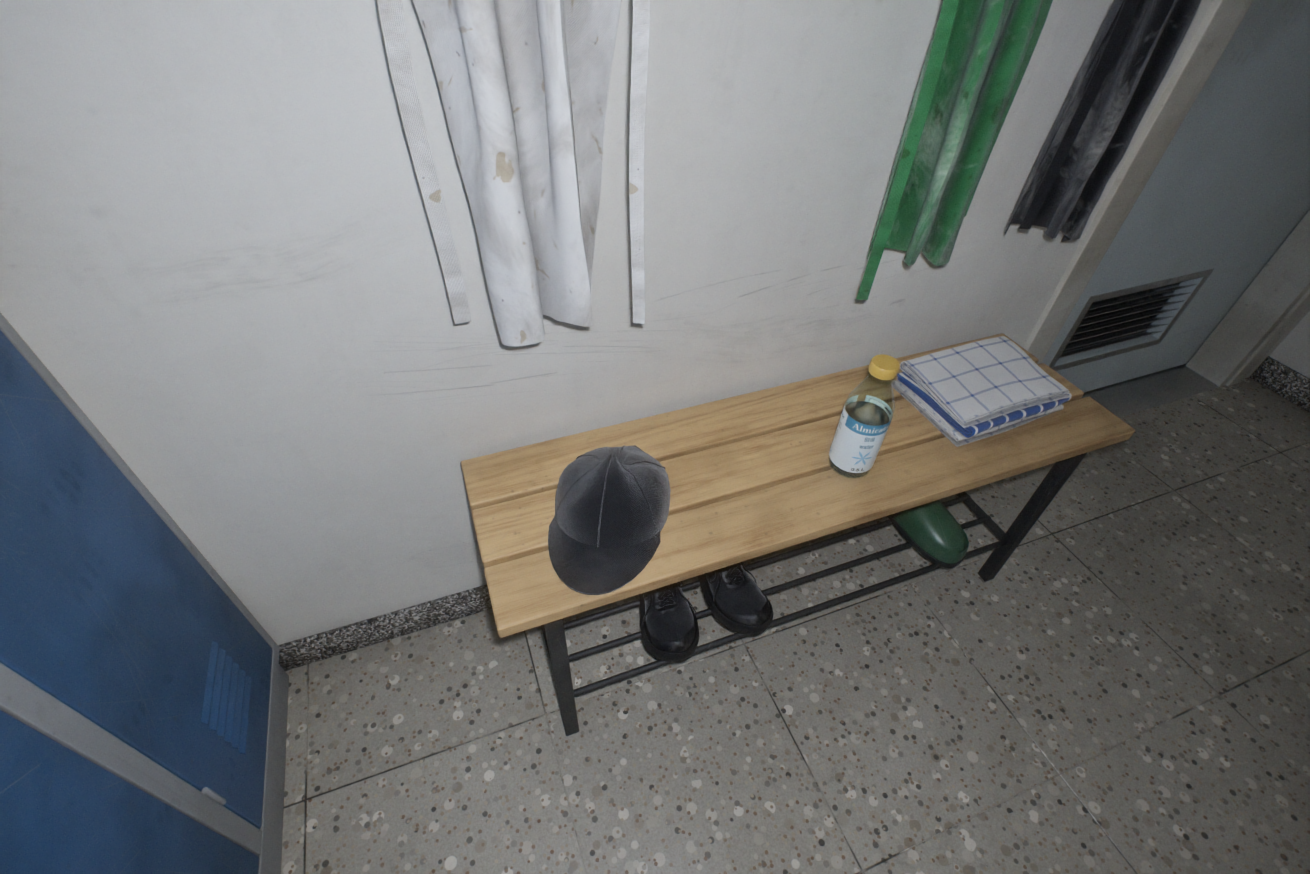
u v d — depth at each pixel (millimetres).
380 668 1187
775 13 706
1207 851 995
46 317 651
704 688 1171
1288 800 1051
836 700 1159
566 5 559
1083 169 853
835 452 942
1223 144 1302
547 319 872
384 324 790
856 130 845
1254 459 1649
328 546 1013
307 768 1057
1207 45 949
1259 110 1271
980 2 684
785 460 982
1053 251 1168
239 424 812
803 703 1154
